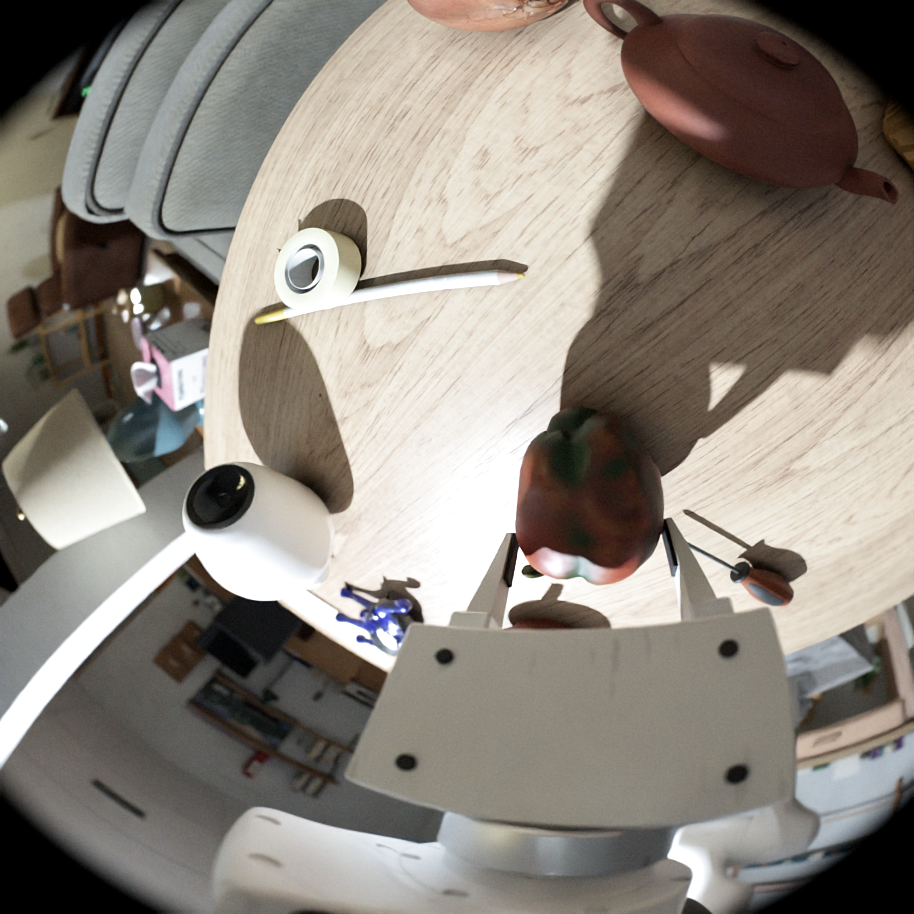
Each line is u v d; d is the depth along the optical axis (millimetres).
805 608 172
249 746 1446
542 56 57
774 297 96
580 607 274
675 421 153
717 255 99
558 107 79
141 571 482
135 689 1222
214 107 84
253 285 202
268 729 1640
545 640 89
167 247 1123
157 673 1434
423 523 281
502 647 91
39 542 1641
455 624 124
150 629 1624
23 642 182
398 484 264
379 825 1327
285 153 128
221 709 1553
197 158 122
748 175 55
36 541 1615
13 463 216
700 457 157
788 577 167
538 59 59
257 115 118
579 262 128
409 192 132
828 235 61
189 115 78
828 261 69
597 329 144
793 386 113
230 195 185
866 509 113
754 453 141
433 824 1449
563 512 131
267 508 217
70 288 844
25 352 1246
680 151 74
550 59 57
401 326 183
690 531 185
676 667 64
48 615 268
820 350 95
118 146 70
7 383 1168
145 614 1670
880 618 474
